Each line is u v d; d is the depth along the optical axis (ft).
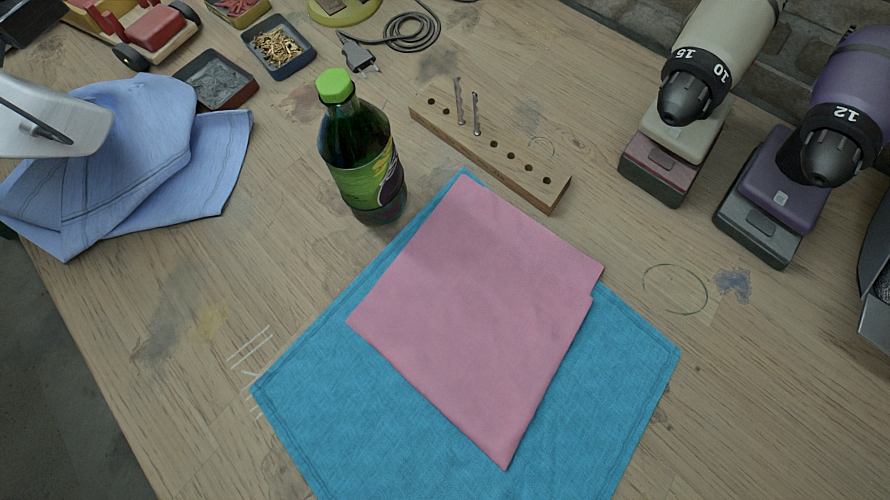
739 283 1.610
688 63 1.258
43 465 3.512
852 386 1.424
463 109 1.985
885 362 1.462
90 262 1.680
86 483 3.447
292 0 2.550
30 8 1.328
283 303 1.588
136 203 1.714
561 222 1.755
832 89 1.282
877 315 1.236
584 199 1.811
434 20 2.441
